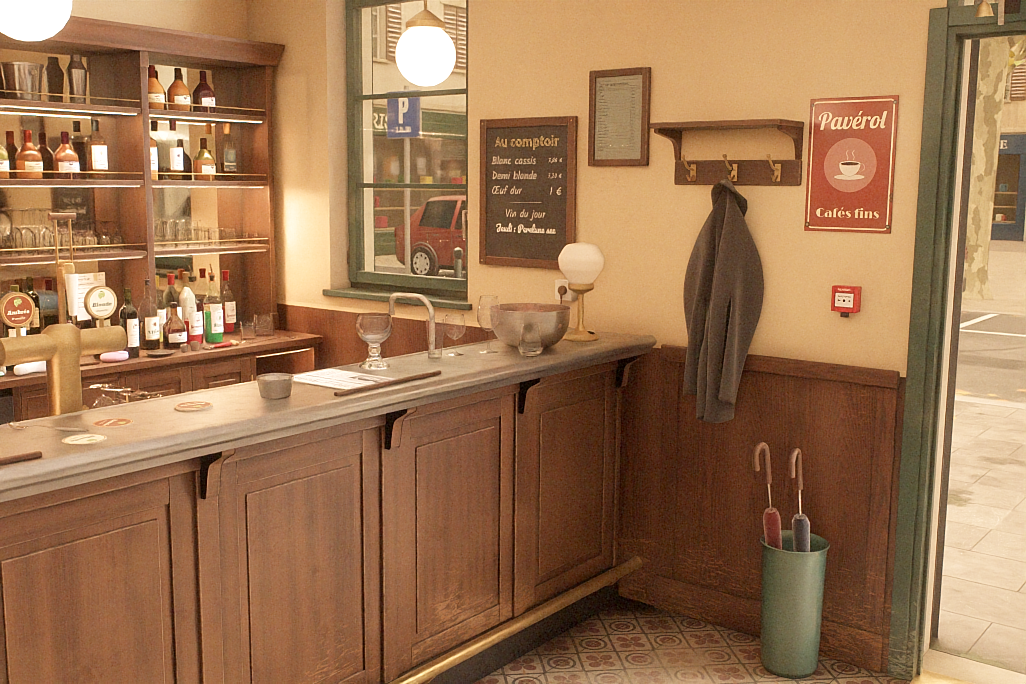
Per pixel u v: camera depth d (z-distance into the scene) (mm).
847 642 3720
